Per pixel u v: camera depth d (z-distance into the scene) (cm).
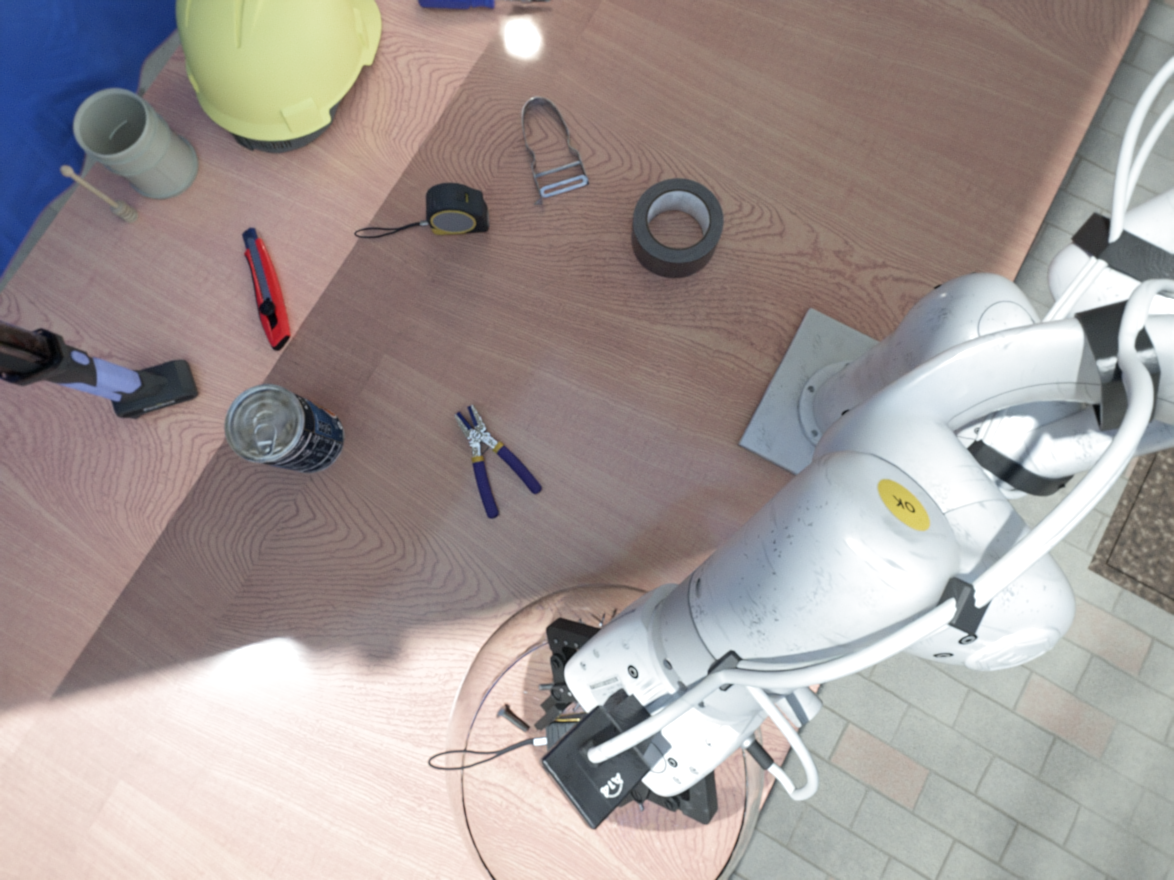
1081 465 45.4
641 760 33.2
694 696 28.2
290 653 77.0
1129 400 23.1
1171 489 148.0
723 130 86.5
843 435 33.8
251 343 83.4
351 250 85.1
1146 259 40.2
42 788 75.2
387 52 89.7
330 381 82.3
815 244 83.6
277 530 79.4
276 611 77.8
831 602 25.5
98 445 81.7
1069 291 43.3
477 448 79.4
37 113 80.7
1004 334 30.7
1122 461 21.6
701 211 81.4
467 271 84.2
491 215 85.4
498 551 78.3
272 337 82.0
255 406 70.7
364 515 79.4
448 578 77.9
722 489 78.8
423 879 72.6
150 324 84.1
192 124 88.7
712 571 30.8
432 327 83.1
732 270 83.3
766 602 27.4
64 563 79.4
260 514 79.7
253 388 70.9
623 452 79.8
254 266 83.9
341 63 82.2
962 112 86.0
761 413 78.9
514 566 77.9
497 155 86.8
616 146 86.5
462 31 89.9
